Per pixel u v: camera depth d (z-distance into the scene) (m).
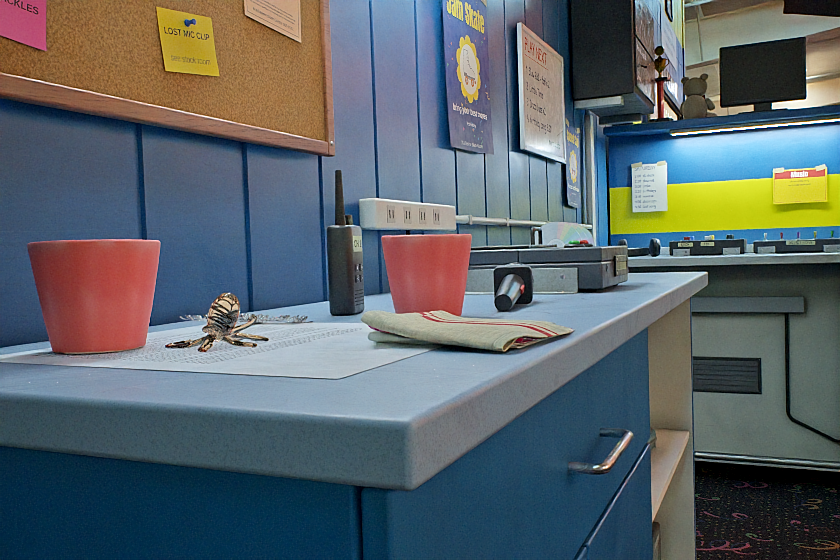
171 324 0.928
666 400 1.972
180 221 0.989
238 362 0.574
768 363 2.942
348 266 0.965
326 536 0.395
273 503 0.408
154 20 0.917
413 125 1.632
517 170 2.288
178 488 0.435
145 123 0.907
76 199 0.842
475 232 1.961
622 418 0.957
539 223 2.363
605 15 2.807
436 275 0.855
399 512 0.392
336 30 1.349
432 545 0.429
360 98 1.424
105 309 0.647
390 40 1.539
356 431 0.373
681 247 2.966
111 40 0.856
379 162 1.489
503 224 2.061
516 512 0.567
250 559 0.416
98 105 0.831
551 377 0.585
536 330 0.644
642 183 3.425
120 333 0.658
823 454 2.879
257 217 1.136
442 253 0.851
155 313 0.947
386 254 0.880
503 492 0.541
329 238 0.967
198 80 0.985
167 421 0.423
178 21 0.952
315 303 1.226
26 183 0.786
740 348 2.980
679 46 6.313
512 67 2.258
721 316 3.003
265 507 0.410
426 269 0.852
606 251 1.280
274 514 0.408
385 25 1.520
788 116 3.060
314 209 1.277
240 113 1.062
